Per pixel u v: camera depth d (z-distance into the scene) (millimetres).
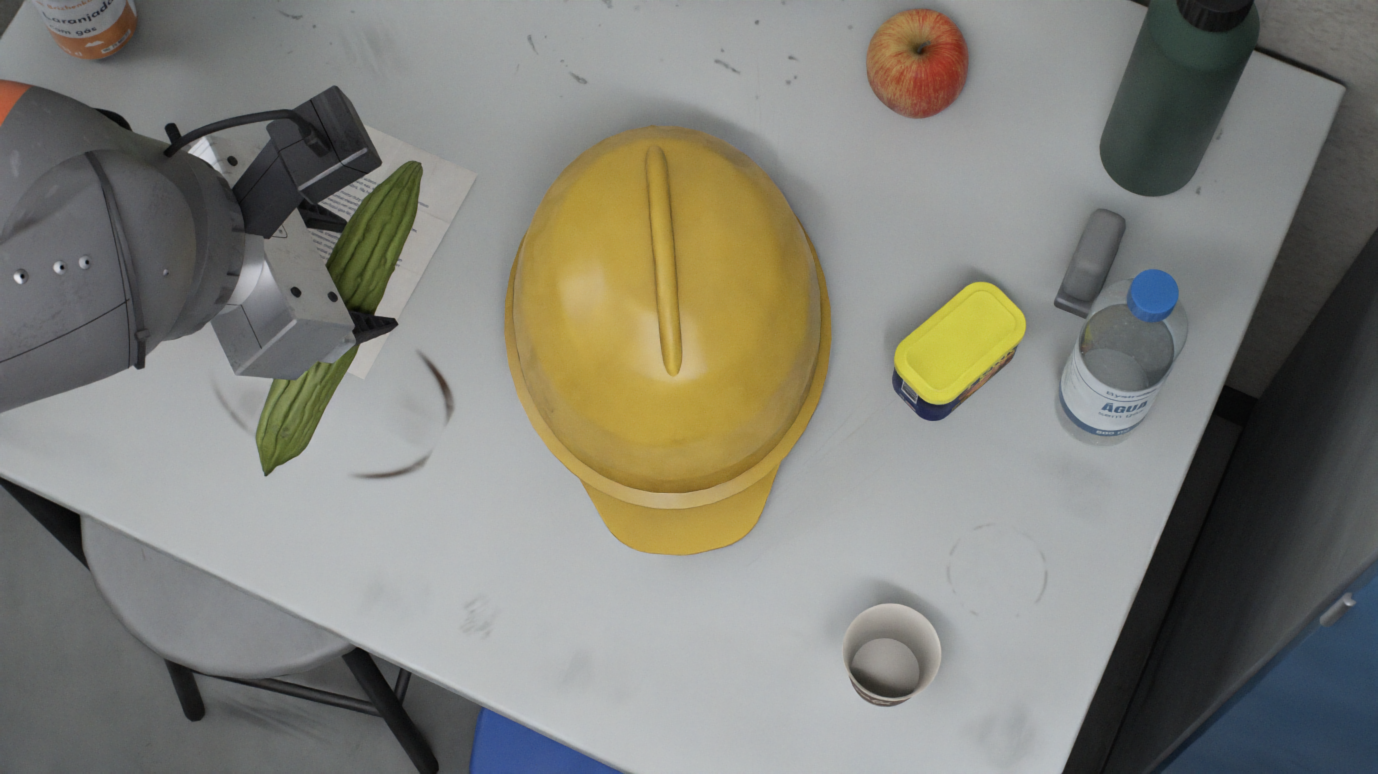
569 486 1547
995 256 1602
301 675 2252
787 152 1632
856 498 1541
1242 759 1567
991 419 1560
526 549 1532
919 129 1637
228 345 1144
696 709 1492
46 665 2259
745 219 1456
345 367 1236
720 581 1522
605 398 1443
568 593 1521
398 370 1578
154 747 2229
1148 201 1615
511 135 1639
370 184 1626
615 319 1428
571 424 1480
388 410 1568
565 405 1469
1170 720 1754
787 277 1464
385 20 1673
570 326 1442
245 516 1542
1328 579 1267
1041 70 1652
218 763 2223
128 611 1808
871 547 1529
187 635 1801
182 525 1541
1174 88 1460
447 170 1629
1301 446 1686
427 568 1528
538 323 1468
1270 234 1605
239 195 1121
